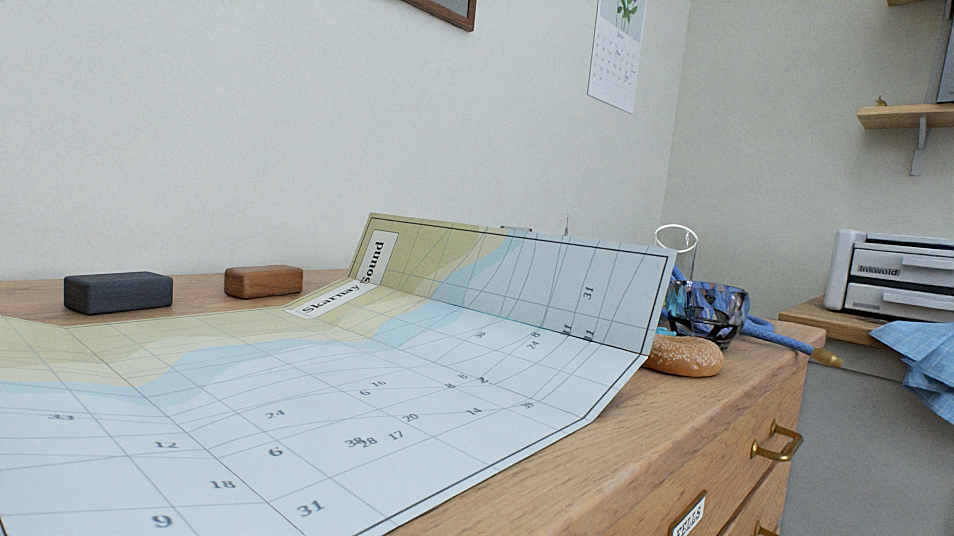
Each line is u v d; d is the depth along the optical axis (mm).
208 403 320
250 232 839
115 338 430
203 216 783
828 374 1156
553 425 333
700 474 431
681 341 518
